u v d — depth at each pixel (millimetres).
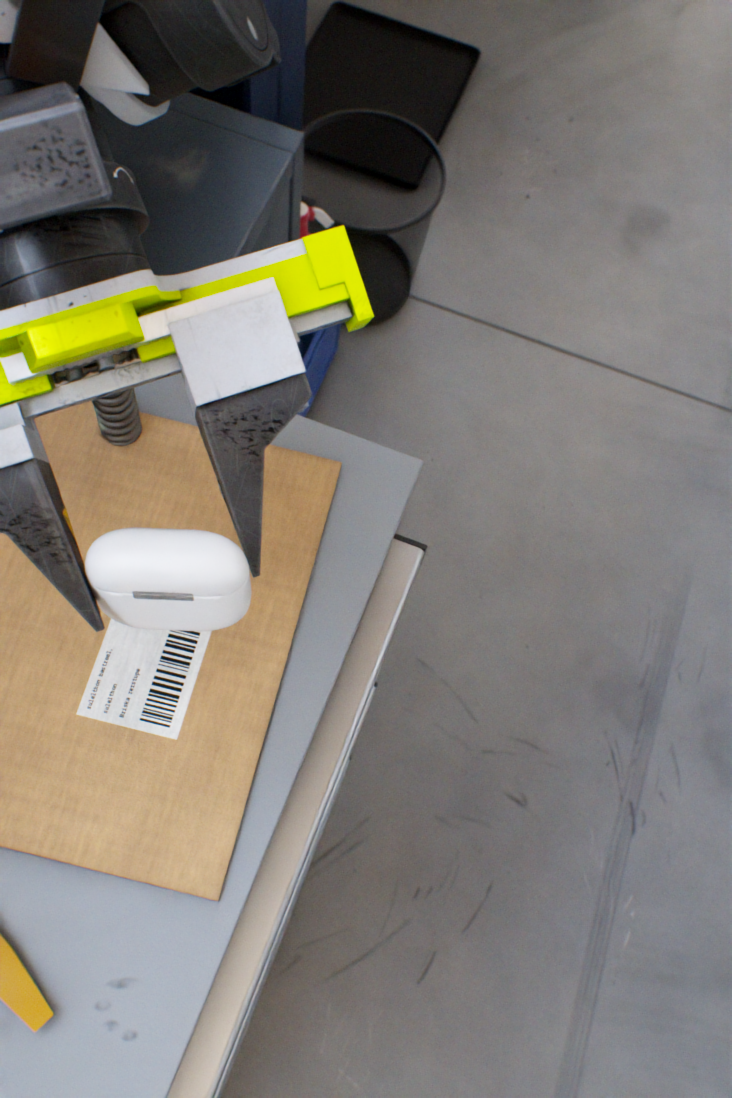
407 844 1511
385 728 1579
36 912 461
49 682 500
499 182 2058
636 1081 1409
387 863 1497
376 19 2198
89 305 311
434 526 1729
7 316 307
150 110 323
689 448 1840
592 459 1812
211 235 938
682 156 2134
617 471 1807
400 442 1790
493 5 2270
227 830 479
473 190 2043
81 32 277
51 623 512
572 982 1454
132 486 547
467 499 1756
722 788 1590
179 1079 492
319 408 1803
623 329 1936
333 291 345
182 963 458
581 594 1703
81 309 310
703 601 1718
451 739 1582
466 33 2225
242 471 337
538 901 1495
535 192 2056
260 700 506
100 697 499
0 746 485
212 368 328
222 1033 502
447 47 2192
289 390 335
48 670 502
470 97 2148
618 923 1493
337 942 1447
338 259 343
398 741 1573
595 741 1602
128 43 298
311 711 510
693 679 1659
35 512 324
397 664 1623
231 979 512
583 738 1602
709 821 1567
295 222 1092
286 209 1045
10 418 327
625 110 2174
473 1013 1426
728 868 1540
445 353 1876
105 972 453
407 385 1840
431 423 1812
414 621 1656
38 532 326
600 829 1546
